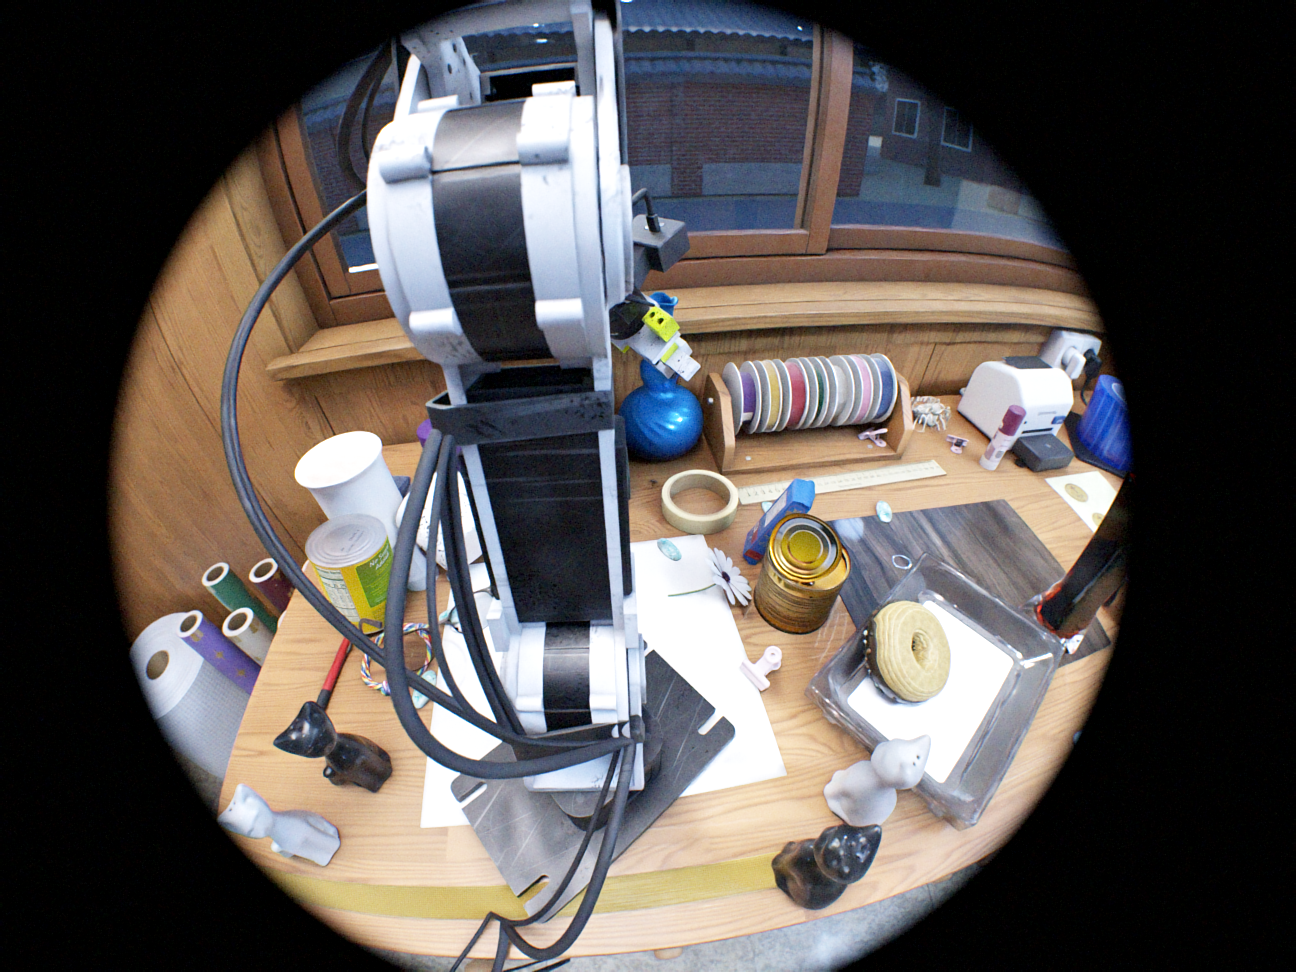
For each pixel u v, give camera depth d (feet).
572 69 0.609
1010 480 1.909
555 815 1.061
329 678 1.349
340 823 1.065
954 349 2.302
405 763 1.189
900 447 1.999
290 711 1.295
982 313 2.022
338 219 0.752
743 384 1.917
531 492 0.640
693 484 1.953
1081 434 2.072
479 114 0.369
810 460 2.010
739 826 1.050
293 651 1.453
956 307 2.019
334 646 1.468
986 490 1.870
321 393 2.106
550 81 0.643
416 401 2.227
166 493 2.409
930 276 2.268
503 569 0.710
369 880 0.966
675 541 1.748
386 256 0.384
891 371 1.914
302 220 1.836
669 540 1.753
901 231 2.228
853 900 0.899
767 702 1.280
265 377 2.028
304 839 0.919
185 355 1.875
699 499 1.916
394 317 2.180
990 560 1.582
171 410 2.053
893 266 2.222
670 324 1.457
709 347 2.165
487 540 0.680
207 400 2.056
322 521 2.708
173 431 2.138
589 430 0.582
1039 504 1.788
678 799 1.107
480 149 0.358
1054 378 1.881
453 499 0.577
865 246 2.278
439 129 0.364
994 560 1.580
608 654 0.763
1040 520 1.720
